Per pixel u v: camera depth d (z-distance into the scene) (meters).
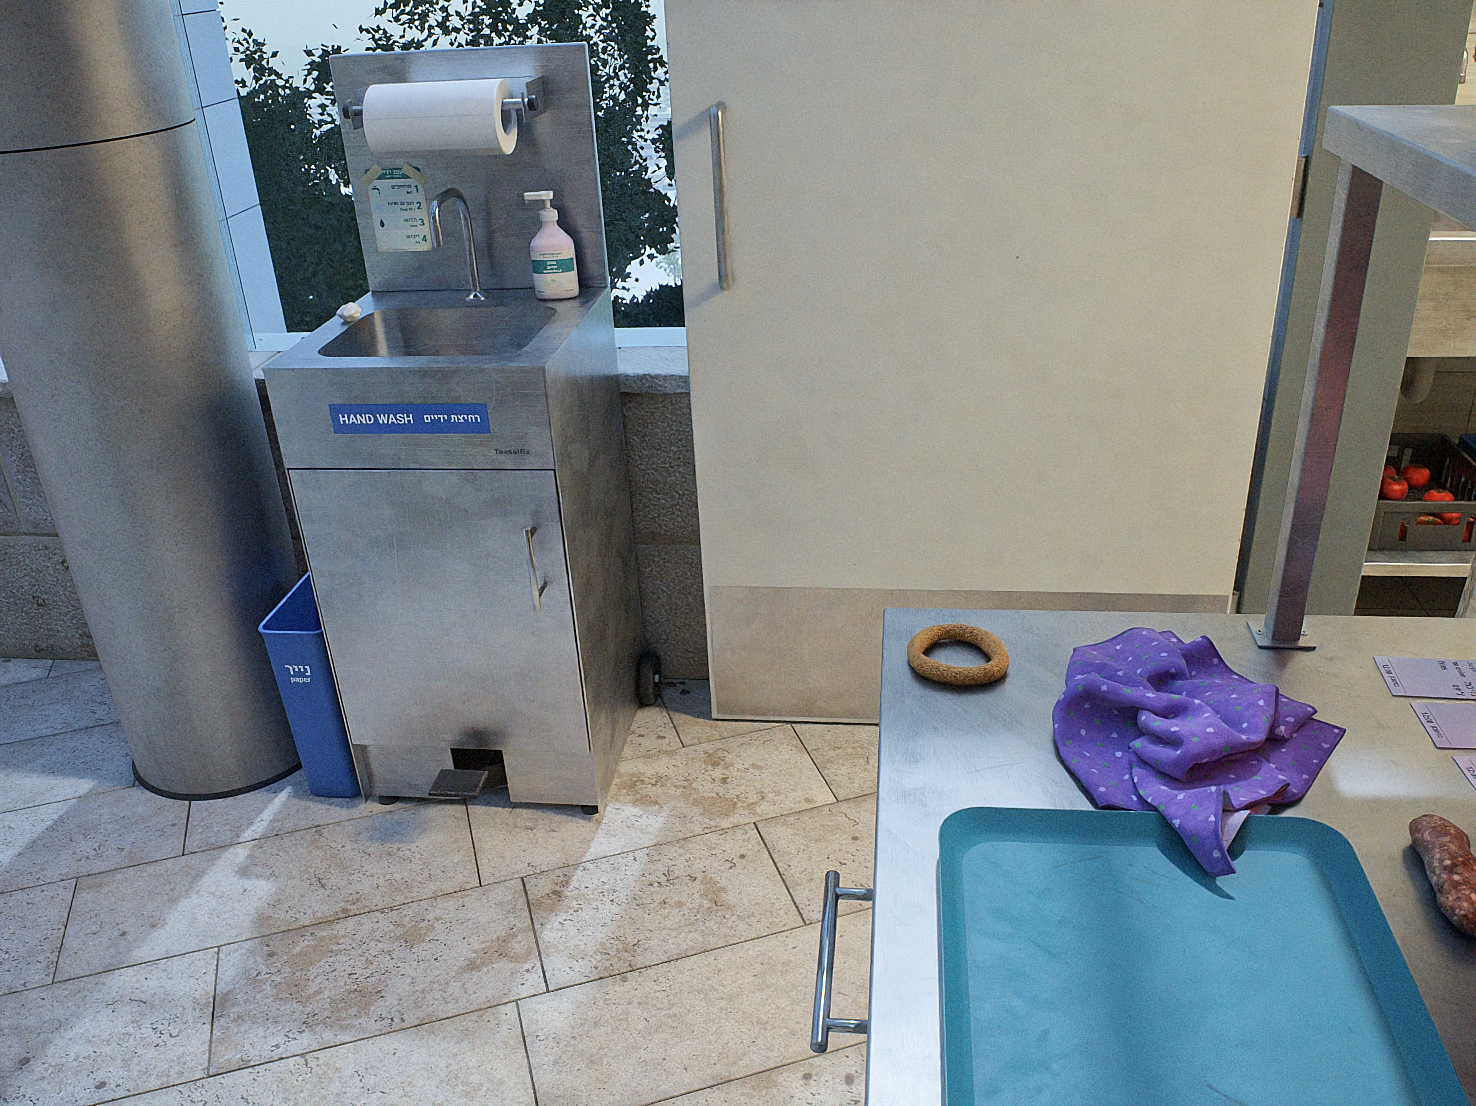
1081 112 1.901
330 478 1.981
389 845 2.223
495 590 2.042
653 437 2.420
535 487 1.944
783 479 2.254
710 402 2.201
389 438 1.935
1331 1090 0.632
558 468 1.929
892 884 0.793
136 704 2.287
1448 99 1.857
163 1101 1.735
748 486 2.269
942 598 2.327
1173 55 1.847
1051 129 1.918
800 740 2.460
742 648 2.433
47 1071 1.789
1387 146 0.749
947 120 1.931
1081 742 0.905
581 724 2.149
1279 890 0.765
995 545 2.264
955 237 2.014
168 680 2.244
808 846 2.172
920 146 1.955
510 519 1.976
